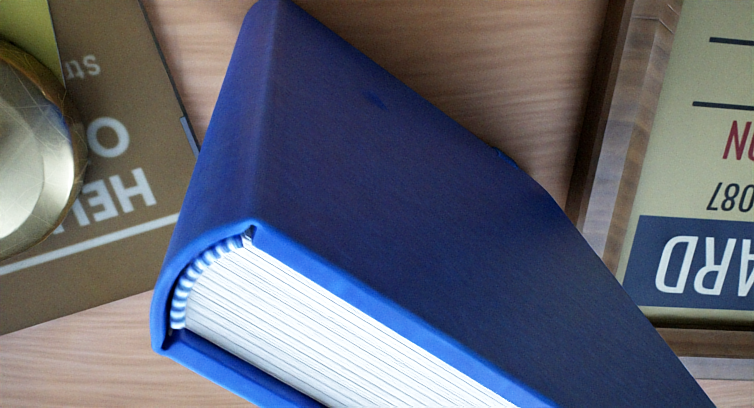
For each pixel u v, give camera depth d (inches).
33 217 7.64
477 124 8.61
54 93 7.44
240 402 9.68
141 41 7.71
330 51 6.88
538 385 3.29
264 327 3.07
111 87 7.85
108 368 9.30
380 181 4.35
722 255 9.40
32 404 9.38
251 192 3.01
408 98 7.62
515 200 6.79
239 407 9.70
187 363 3.01
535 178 8.93
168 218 8.45
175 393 9.53
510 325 3.73
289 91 4.68
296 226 2.99
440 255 3.93
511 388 3.19
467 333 3.25
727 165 8.94
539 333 3.94
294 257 2.88
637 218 9.08
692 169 8.92
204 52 8.01
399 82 8.13
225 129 3.98
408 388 3.24
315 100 4.94
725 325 9.79
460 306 3.48
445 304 3.37
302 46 6.19
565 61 8.44
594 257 7.06
